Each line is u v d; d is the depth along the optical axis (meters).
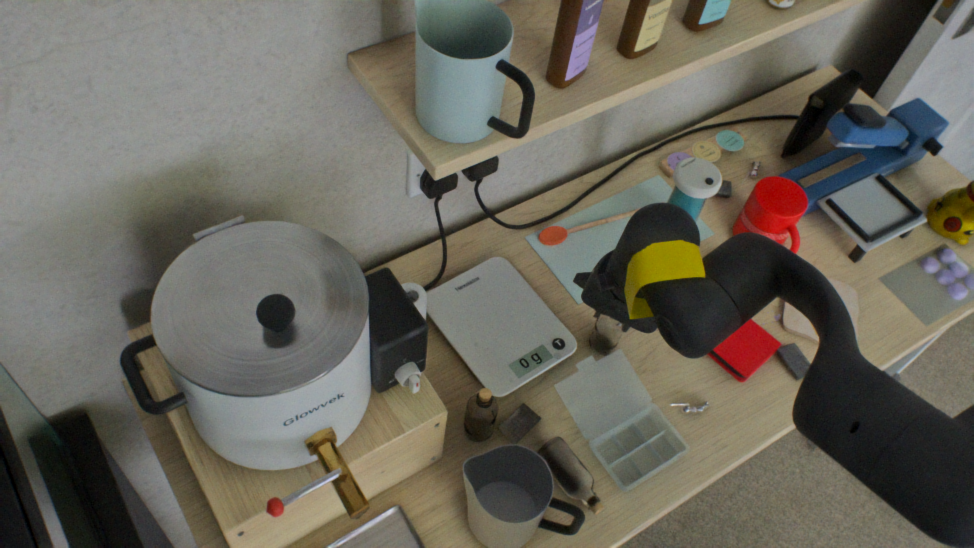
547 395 1.102
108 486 1.014
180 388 0.770
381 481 0.971
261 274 0.776
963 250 1.331
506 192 1.279
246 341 0.736
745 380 1.147
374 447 0.891
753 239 0.803
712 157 1.370
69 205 0.829
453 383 1.096
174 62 0.773
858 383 0.683
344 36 0.862
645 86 0.911
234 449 0.822
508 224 1.240
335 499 0.929
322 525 0.967
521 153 1.220
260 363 0.728
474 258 1.217
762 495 1.898
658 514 1.027
